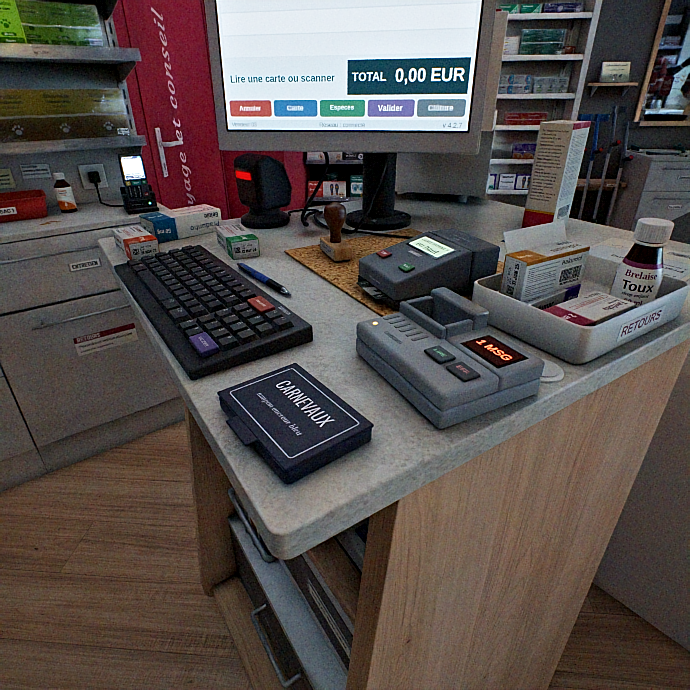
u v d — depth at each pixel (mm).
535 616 691
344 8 592
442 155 953
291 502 275
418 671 512
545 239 479
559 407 387
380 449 315
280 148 681
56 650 1148
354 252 686
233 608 1149
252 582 1068
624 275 473
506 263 455
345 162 3372
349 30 601
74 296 1495
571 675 1090
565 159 712
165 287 545
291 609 925
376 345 386
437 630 493
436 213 914
